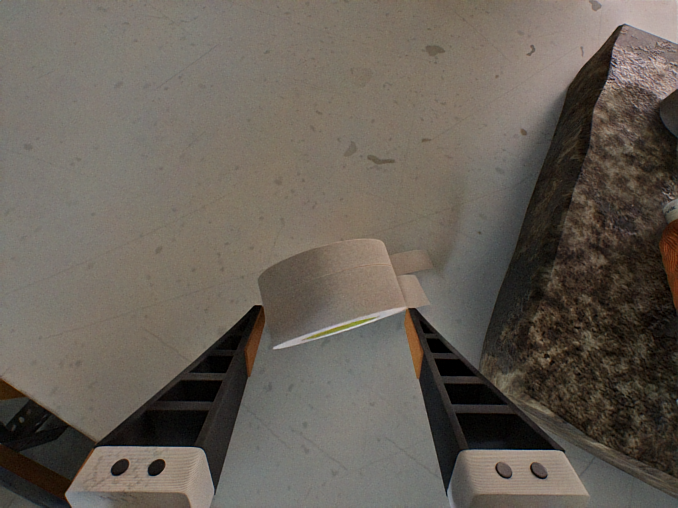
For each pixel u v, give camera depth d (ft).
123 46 0.863
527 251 0.677
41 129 0.766
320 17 0.952
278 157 0.792
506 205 0.799
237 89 0.847
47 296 0.650
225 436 0.389
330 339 0.666
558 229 0.625
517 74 0.941
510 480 0.303
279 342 0.487
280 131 0.816
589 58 0.984
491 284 0.731
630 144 0.700
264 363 0.642
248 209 0.743
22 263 0.666
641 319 0.576
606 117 0.719
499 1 1.035
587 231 0.624
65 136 0.766
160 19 0.902
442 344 0.486
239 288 0.684
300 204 0.757
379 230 0.751
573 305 0.574
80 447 2.646
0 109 0.775
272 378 0.634
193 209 0.732
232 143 0.794
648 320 0.576
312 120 0.834
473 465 0.315
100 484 0.291
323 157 0.802
